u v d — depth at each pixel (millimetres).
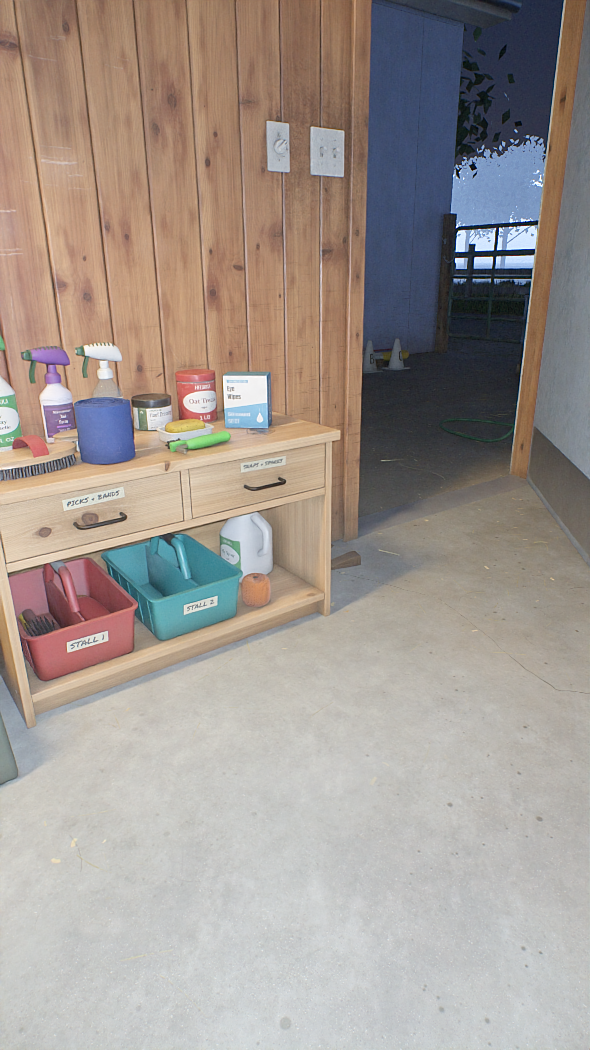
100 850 1071
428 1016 827
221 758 1270
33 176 1403
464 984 864
